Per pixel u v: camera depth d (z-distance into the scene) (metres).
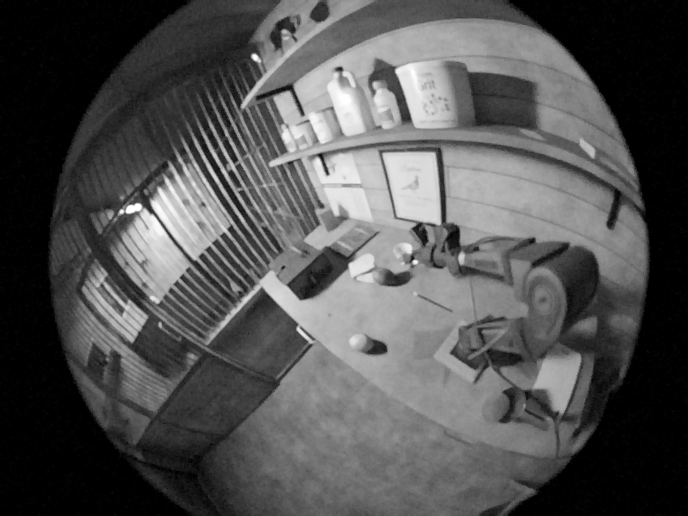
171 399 0.559
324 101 0.588
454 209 0.601
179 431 0.567
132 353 1.079
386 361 0.472
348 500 0.447
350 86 0.382
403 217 0.800
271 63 0.510
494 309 0.445
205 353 0.772
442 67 0.189
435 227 0.412
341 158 0.787
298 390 1.219
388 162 0.644
